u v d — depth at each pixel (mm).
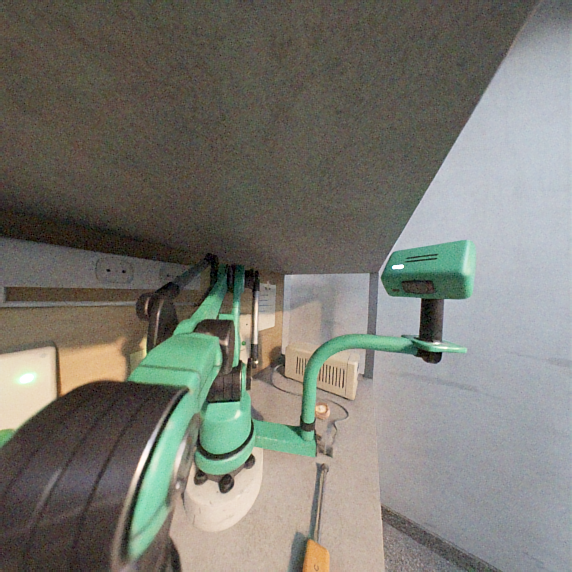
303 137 87
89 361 246
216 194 146
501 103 583
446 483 659
